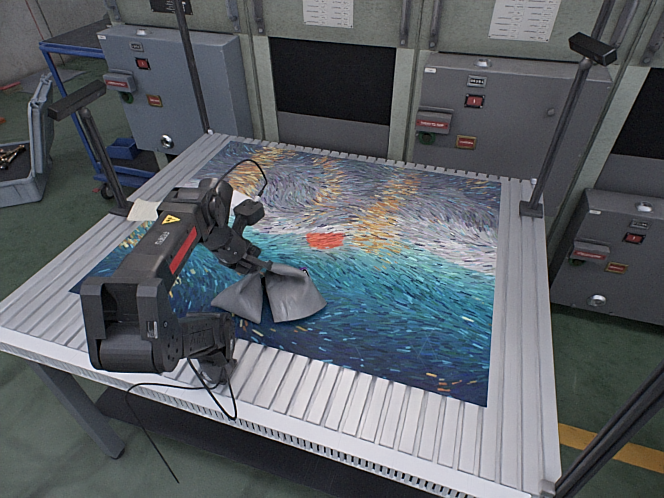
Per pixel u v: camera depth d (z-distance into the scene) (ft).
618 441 1.706
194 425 4.111
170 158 6.899
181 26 4.404
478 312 3.050
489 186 4.258
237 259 2.618
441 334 2.908
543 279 3.294
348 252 3.542
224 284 3.281
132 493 4.392
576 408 5.030
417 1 4.348
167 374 2.702
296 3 4.715
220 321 2.459
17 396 5.220
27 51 12.997
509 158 4.653
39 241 7.396
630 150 4.671
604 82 3.932
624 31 3.873
